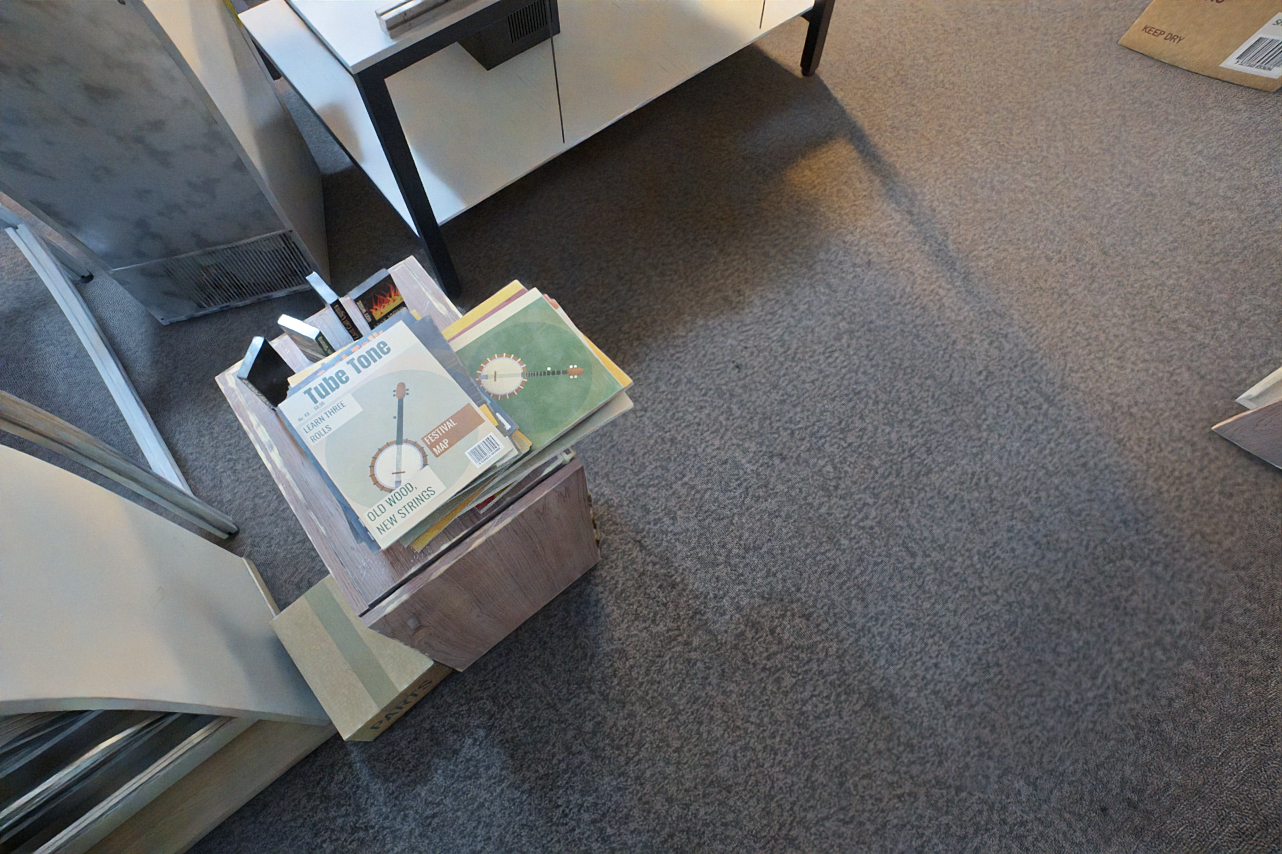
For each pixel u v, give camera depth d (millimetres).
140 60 1304
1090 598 1556
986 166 2113
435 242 1740
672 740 1456
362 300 1055
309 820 1405
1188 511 1637
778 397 1792
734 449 1733
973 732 1445
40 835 1195
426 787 1428
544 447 988
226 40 1564
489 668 1526
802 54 2248
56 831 1198
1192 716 1456
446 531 998
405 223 1804
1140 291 1906
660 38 2044
